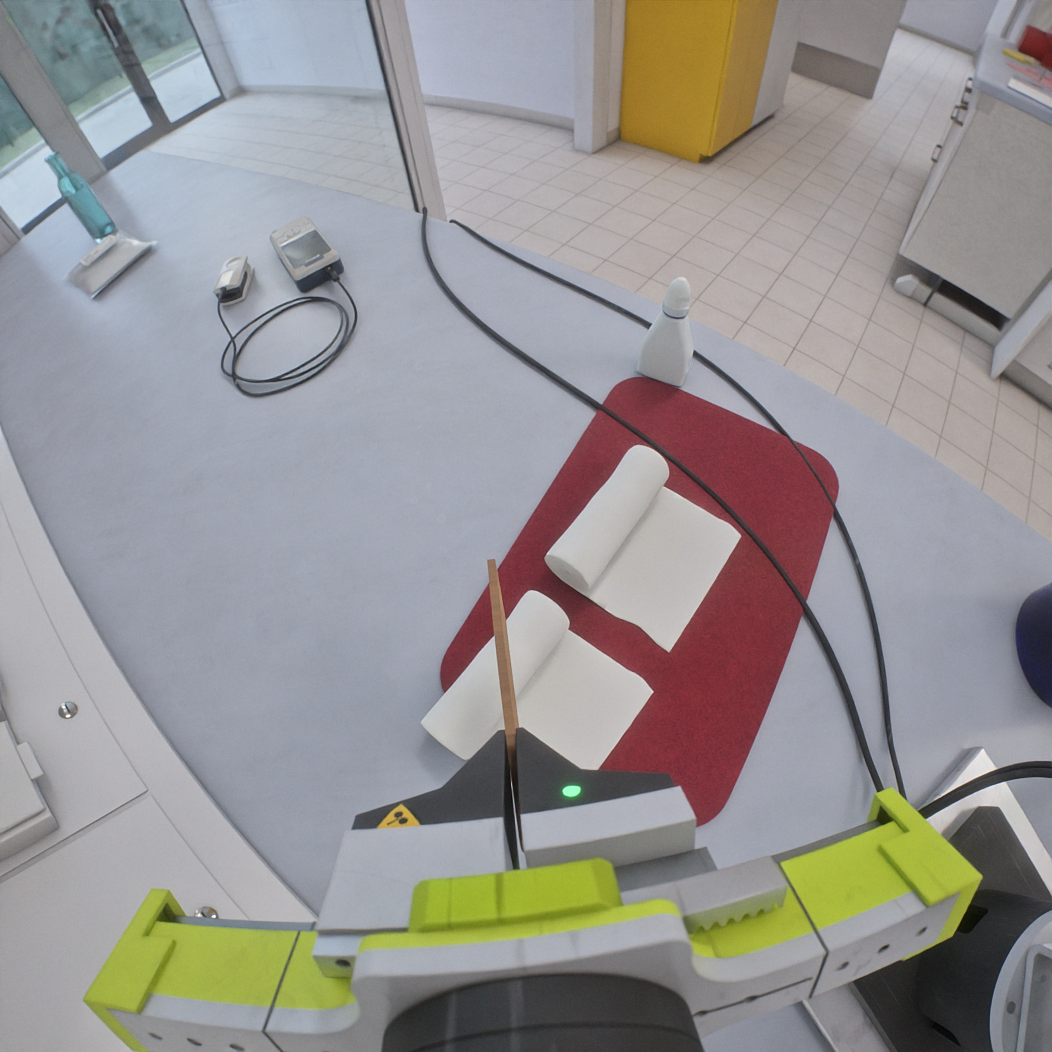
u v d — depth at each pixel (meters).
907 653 0.293
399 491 0.367
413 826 0.103
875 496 0.344
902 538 0.328
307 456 0.386
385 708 0.301
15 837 0.180
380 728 0.296
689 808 0.099
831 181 2.124
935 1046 0.168
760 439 0.366
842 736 0.276
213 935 0.081
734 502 0.344
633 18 1.703
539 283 0.459
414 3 2.098
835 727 0.278
